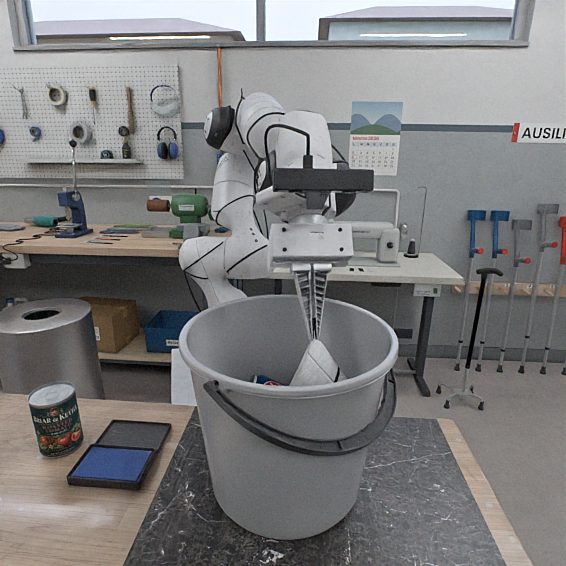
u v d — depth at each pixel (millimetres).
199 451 636
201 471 595
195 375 453
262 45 2213
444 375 2527
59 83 2351
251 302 625
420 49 2177
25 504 532
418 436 676
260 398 397
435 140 2318
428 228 2482
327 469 445
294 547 479
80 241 2080
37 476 580
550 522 1497
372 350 557
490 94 2220
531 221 2330
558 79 2171
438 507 537
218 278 998
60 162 2403
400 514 526
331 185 478
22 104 2385
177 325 2684
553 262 2489
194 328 534
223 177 1026
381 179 2411
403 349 2743
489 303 2468
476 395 2178
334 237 570
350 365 607
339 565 458
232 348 619
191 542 483
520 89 2201
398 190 2424
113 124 2403
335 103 2297
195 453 631
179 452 633
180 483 572
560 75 2165
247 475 450
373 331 555
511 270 2526
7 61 2353
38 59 2337
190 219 2176
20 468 594
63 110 2398
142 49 2280
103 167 2491
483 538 492
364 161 2384
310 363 550
